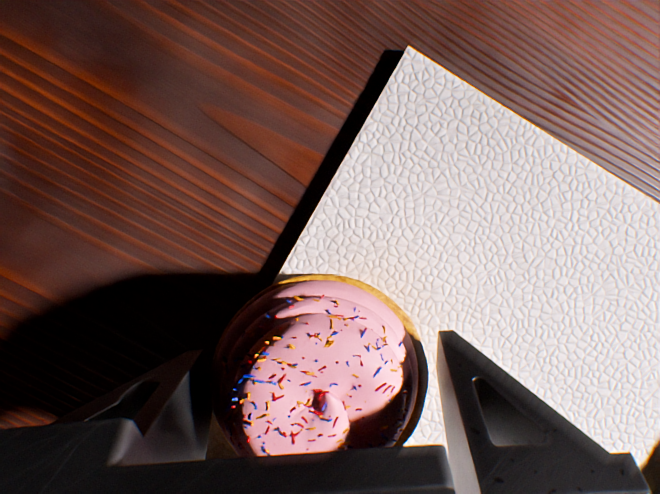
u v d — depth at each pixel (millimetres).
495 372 122
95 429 91
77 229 167
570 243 177
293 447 117
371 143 168
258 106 168
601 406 183
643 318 181
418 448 82
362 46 170
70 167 165
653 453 186
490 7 172
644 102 180
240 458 84
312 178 172
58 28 161
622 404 183
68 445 89
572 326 179
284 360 116
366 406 122
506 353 178
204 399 135
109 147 166
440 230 172
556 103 177
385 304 140
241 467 82
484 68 174
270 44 167
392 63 171
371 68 171
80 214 167
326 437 117
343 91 170
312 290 132
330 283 135
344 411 119
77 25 162
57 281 168
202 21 165
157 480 82
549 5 174
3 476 85
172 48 165
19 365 169
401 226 171
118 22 163
